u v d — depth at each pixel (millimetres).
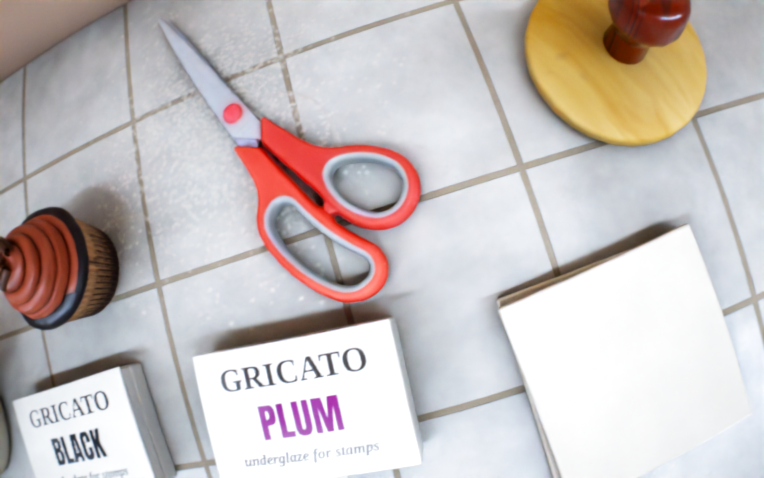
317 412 192
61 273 192
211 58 245
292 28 240
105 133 249
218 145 237
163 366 225
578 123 203
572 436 183
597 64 199
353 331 195
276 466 191
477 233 213
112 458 202
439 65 226
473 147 219
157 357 227
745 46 206
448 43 227
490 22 226
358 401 191
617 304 188
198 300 227
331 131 229
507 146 217
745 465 180
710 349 179
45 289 186
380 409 189
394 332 198
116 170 244
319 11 239
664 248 187
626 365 184
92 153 249
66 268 195
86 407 207
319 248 222
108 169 245
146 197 239
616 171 208
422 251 216
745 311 191
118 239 238
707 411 175
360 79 231
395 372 190
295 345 197
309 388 194
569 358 188
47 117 259
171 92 246
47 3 230
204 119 240
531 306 193
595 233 206
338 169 226
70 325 237
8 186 257
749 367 187
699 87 196
